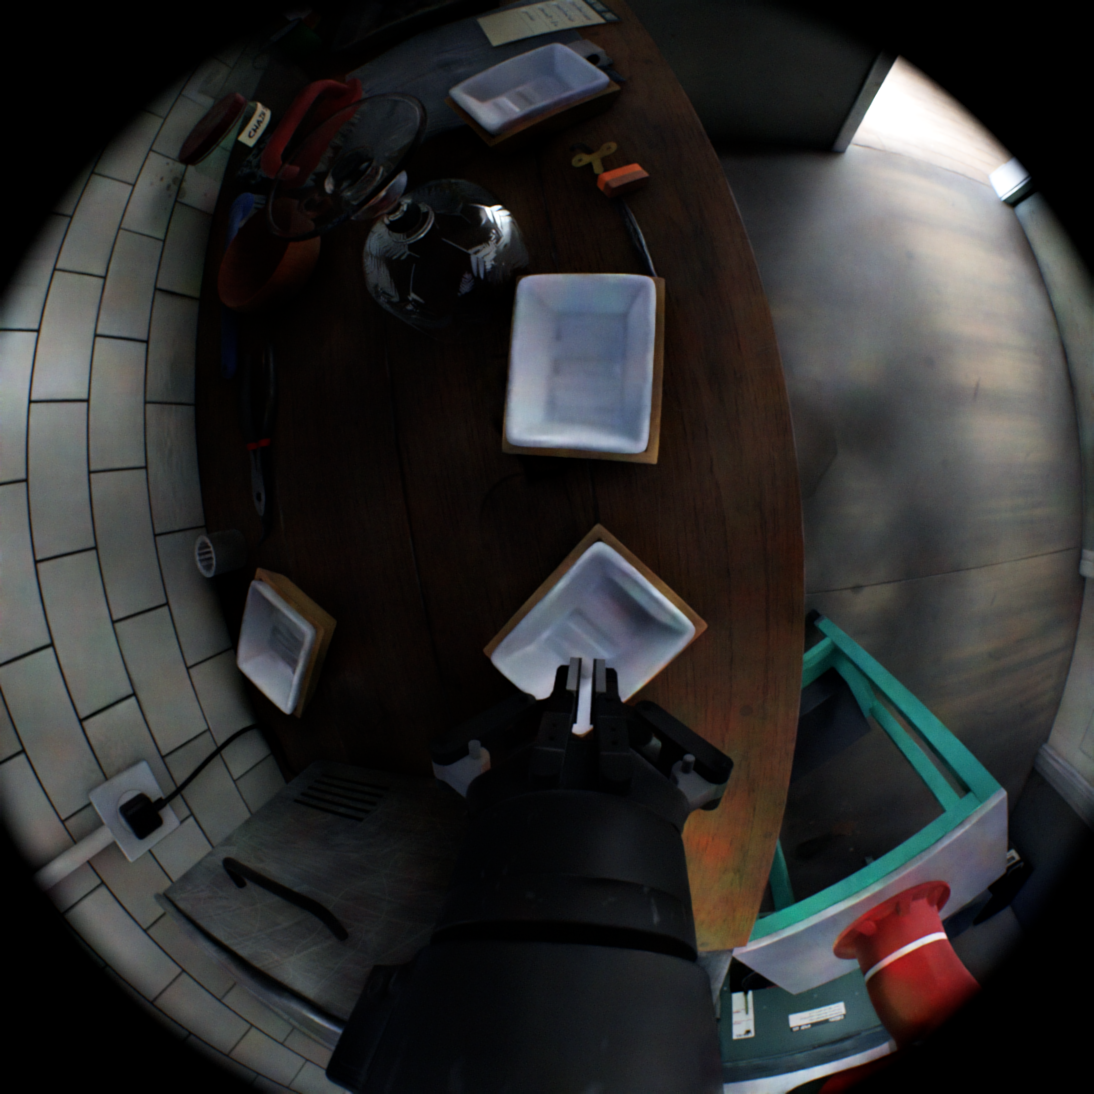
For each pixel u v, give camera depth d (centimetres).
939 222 70.9
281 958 14.3
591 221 25.5
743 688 29.8
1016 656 92.3
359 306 30.6
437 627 34.3
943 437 90.6
